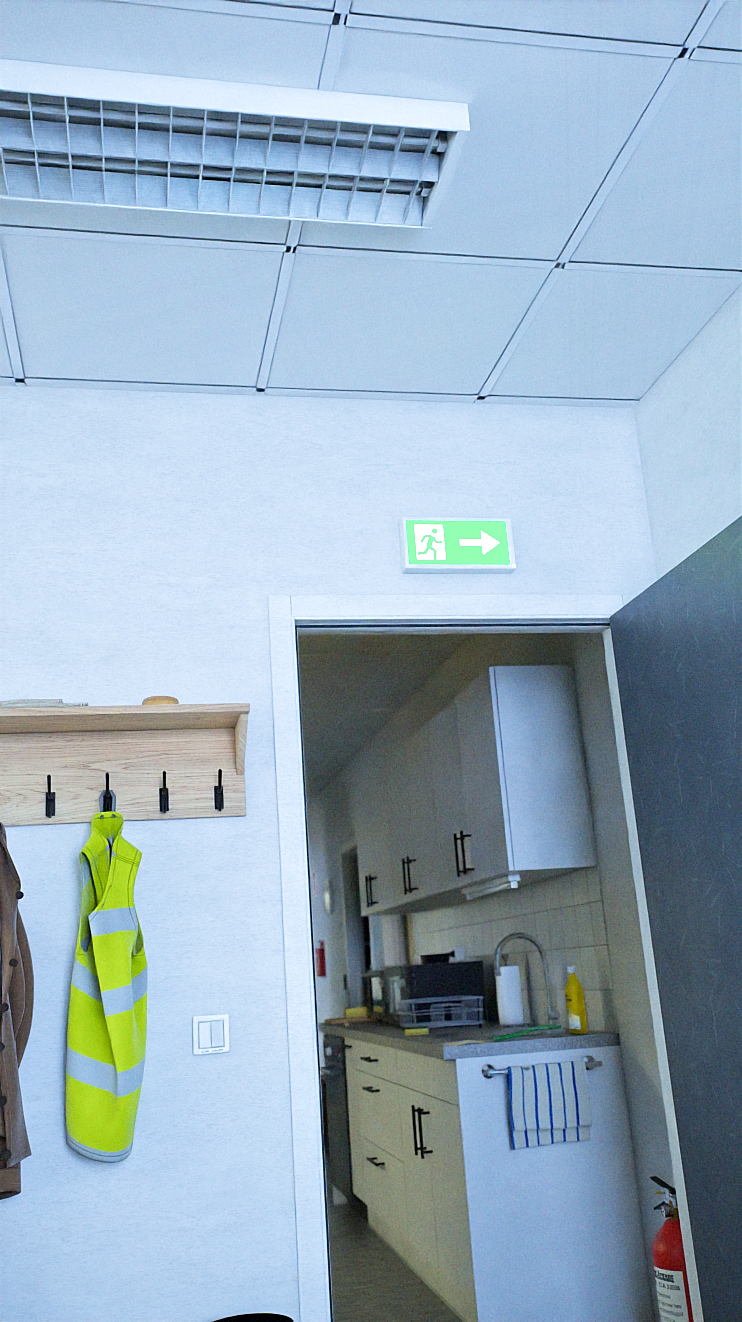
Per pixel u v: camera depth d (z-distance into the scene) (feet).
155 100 6.594
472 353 9.861
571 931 14.188
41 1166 8.317
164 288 8.654
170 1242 8.345
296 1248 8.493
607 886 13.152
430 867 16.599
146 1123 8.524
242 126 6.957
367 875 20.986
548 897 14.945
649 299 9.247
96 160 7.175
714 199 8.090
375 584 10.044
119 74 6.594
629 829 10.288
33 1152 8.331
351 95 6.869
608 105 7.131
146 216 7.844
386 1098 15.882
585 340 9.786
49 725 8.860
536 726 13.713
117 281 8.534
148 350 9.478
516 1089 12.214
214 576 9.777
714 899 8.528
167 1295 8.253
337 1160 19.480
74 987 8.352
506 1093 12.485
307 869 9.226
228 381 10.047
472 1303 12.748
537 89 6.961
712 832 8.540
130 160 7.225
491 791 13.771
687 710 8.890
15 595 9.403
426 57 6.663
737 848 8.197
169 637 9.556
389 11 6.330
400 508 10.291
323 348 9.618
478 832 14.304
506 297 9.072
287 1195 8.577
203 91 6.674
